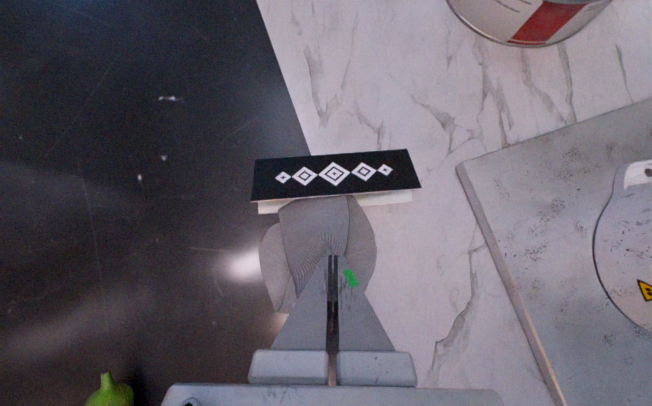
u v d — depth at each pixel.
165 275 0.261
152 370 0.249
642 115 0.272
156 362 0.250
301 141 0.280
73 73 0.287
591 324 0.245
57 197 0.269
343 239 0.194
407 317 0.259
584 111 0.288
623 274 0.233
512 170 0.263
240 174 0.274
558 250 0.253
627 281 0.232
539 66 0.295
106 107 0.282
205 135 0.279
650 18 0.304
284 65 0.291
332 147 0.280
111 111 0.282
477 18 0.286
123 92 0.285
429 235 0.269
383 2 0.303
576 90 0.291
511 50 0.297
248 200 0.271
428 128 0.284
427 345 0.255
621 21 0.303
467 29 0.300
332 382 0.250
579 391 0.237
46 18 0.295
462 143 0.282
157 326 0.254
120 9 0.297
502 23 0.276
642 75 0.295
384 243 0.268
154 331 0.254
